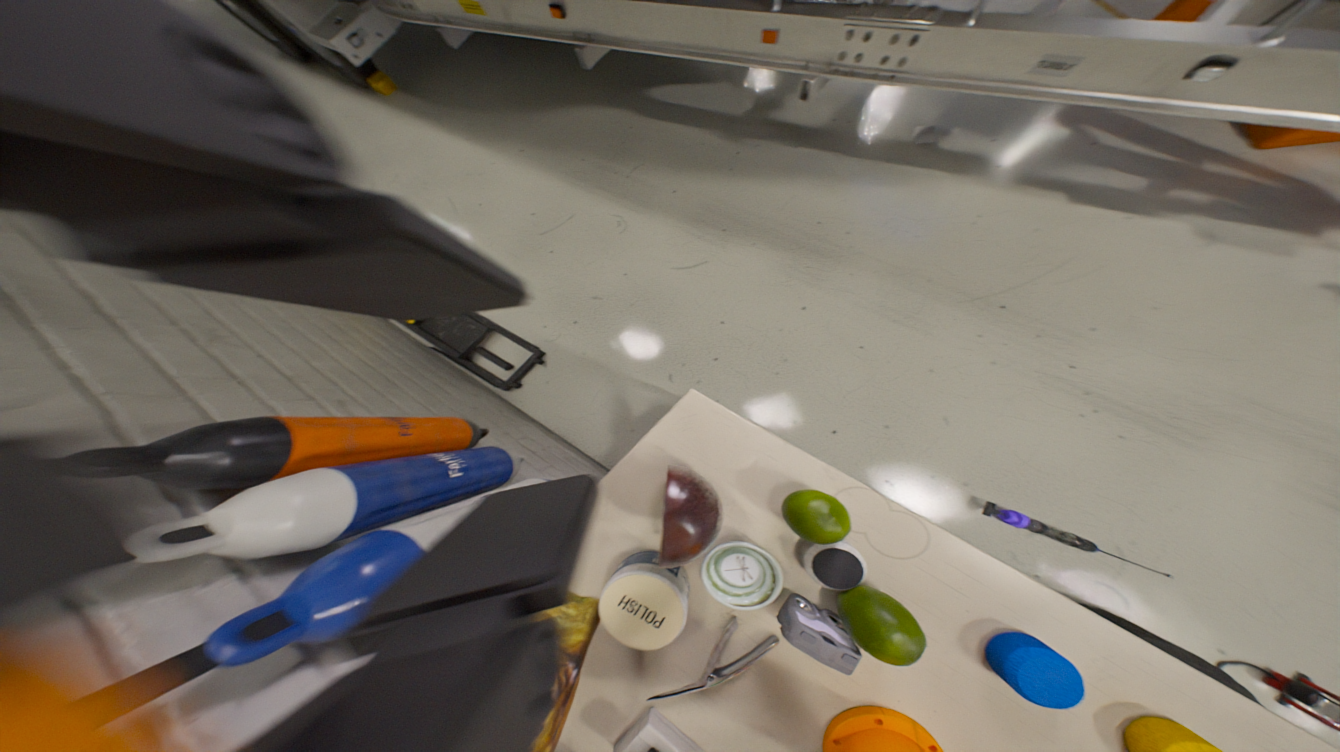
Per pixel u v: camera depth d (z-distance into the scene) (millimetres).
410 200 1770
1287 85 738
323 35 1540
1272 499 955
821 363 1242
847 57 991
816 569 308
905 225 1303
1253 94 769
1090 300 1141
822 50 1004
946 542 321
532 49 1868
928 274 1248
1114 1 1363
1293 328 1033
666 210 1497
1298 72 715
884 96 1441
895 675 305
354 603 310
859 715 296
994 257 1223
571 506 62
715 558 341
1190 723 268
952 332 1191
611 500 381
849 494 343
